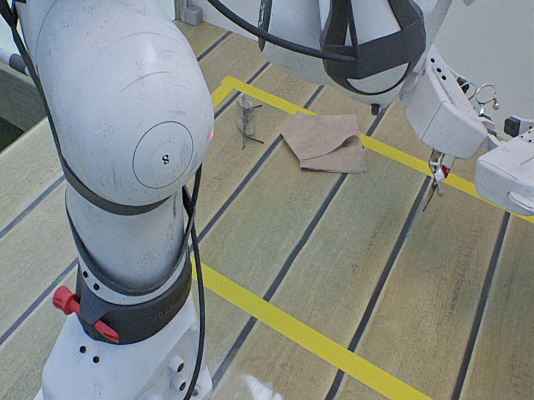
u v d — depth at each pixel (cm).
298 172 87.2
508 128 66.7
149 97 32.7
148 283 50.5
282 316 68.8
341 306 70.2
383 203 83.2
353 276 73.5
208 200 82.3
